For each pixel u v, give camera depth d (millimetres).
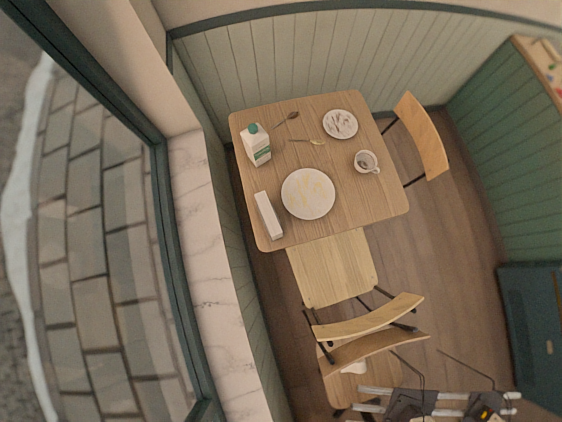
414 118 893
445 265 1474
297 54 945
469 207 1566
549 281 953
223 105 1170
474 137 1468
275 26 772
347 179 831
